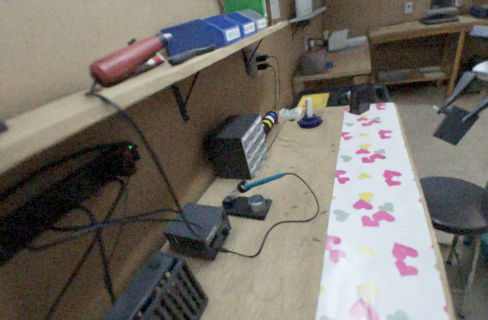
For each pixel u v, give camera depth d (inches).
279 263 21.70
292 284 19.81
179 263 16.43
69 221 18.25
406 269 18.75
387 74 125.25
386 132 36.37
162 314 15.13
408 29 102.26
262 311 18.57
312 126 43.11
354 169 30.59
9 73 14.57
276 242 23.72
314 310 17.80
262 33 31.18
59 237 17.66
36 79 15.95
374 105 45.45
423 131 95.92
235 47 24.53
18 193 15.34
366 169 30.06
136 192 23.70
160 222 26.83
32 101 15.81
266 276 20.92
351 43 96.63
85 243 19.42
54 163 16.74
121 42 21.60
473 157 76.83
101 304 20.89
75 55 18.13
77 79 18.34
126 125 22.37
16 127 11.30
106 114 12.18
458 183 38.67
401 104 120.68
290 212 26.75
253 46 48.45
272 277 20.72
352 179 29.06
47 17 16.26
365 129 38.57
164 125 26.75
